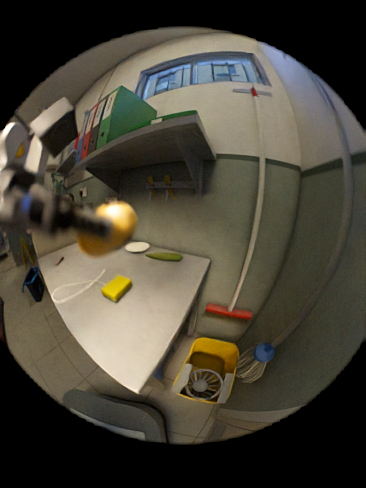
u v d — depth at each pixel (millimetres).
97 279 363
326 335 73
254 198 430
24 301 455
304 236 302
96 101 554
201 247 583
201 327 763
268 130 309
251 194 431
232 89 275
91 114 281
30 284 540
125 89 222
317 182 212
